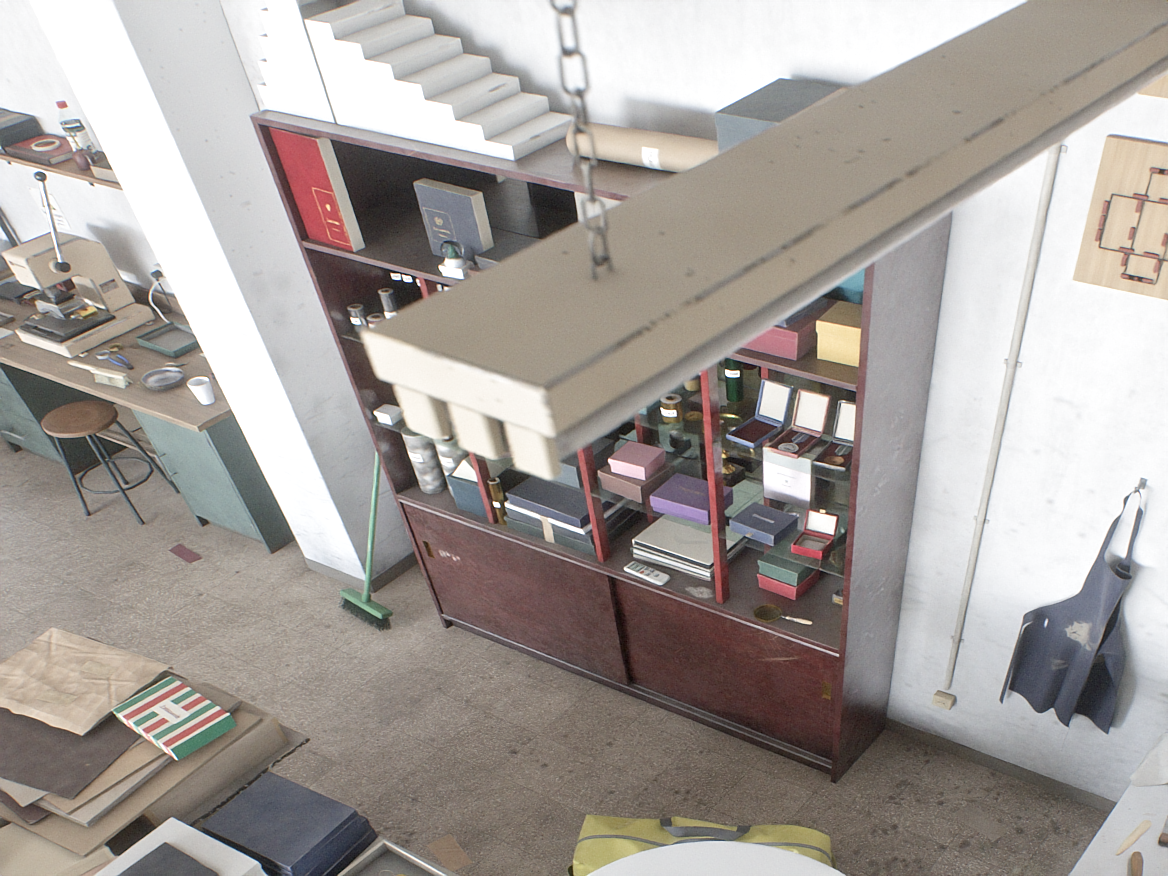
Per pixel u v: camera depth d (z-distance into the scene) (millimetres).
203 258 3816
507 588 4417
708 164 1033
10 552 5399
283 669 4792
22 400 5423
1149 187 2410
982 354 2952
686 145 2698
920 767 4319
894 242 1077
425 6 3002
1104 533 3193
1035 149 1211
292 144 3167
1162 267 2524
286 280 3979
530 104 2921
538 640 4610
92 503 5651
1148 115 2326
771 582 3793
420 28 2940
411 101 2881
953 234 2739
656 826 3809
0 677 3329
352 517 4785
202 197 3591
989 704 4024
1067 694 3672
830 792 4249
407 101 2888
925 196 1048
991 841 4073
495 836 4155
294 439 4425
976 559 3519
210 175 3577
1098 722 3766
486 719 4559
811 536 3467
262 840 3048
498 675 4729
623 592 4074
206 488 5135
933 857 4033
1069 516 3210
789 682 3976
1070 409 2944
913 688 4175
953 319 2916
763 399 3254
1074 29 1260
